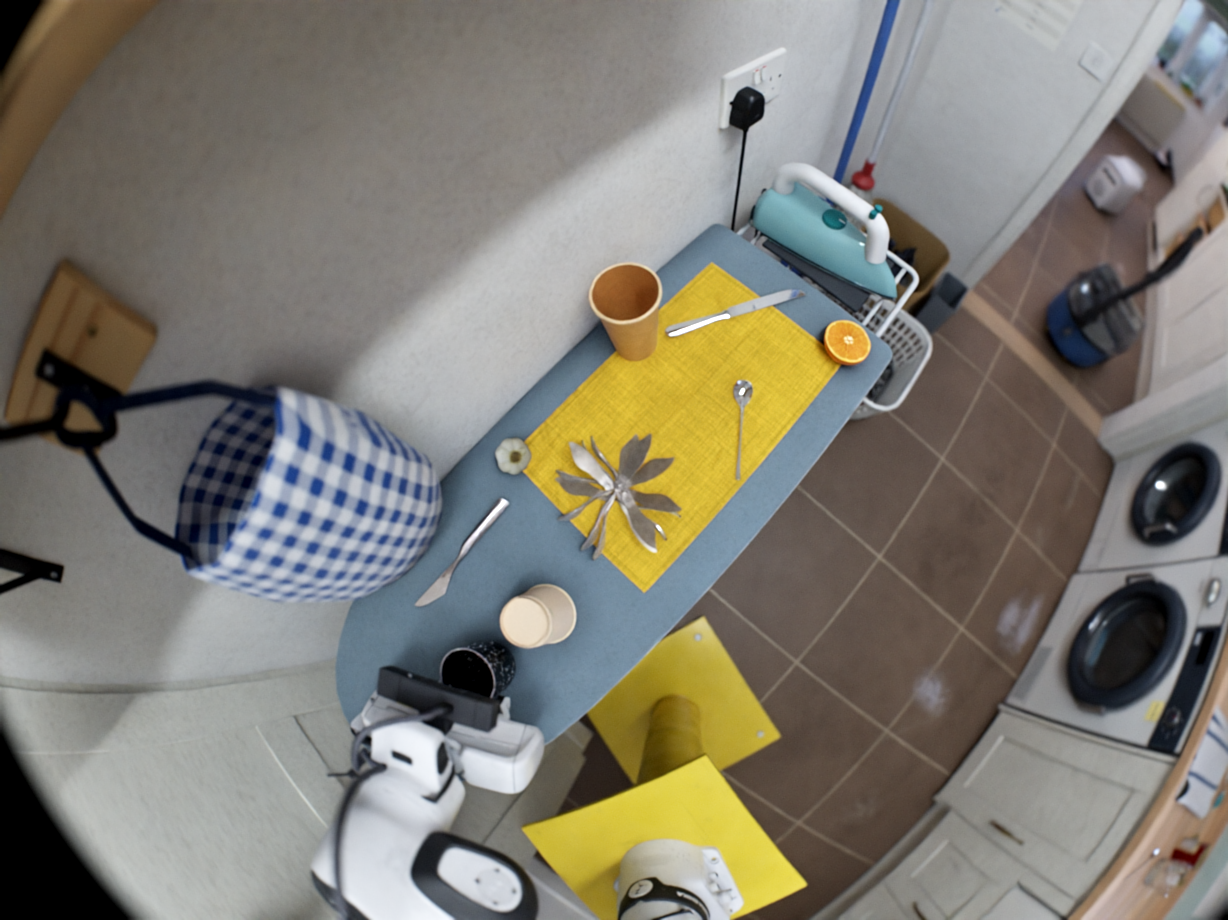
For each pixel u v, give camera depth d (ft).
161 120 0.300
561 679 1.621
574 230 1.577
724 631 4.236
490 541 1.825
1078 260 5.898
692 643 4.158
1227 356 2.449
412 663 1.620
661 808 1.586
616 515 1.859
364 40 0.557
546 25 0.854
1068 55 2.101
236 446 0.862
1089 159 7.152
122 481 0.520
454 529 1.842
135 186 0.320
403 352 1.280
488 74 0.855
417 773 0.807
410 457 1.216
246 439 0.882
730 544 1.812
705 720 3.865
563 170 1.313
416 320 1.245
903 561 4.405
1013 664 3.854
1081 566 4.104
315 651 1.779
